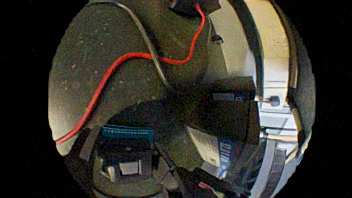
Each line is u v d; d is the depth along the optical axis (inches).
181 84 4.03
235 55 9.58
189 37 4.41
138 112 2.56
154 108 3.02
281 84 4.34
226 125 2.61
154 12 2.48
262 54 4.84
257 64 7.80
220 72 8.53
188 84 4.42
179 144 4.06
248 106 2.83
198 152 5.67
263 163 6.48
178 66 3.84
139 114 2.59
